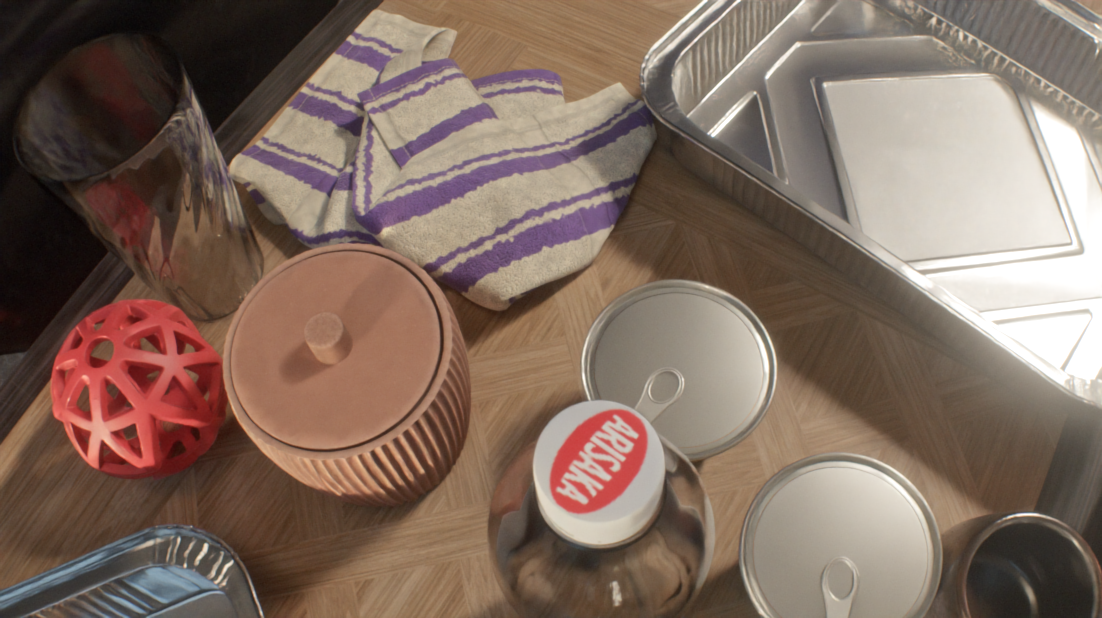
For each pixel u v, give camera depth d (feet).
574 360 1.546
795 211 1.551
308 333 1.180
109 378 1.250
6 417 1.536
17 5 1.613
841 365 1.521
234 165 1.727
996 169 1.702
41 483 1.463
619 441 0.718
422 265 1.559
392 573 1.382
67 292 1.930
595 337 1.359
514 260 1.533
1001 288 1.576
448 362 1.205
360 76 1.856
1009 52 1.828
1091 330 1.523
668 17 1.920
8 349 1.767
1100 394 1.293
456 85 1.774
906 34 1.876
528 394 1.519
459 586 1.369
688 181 1.712
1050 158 1.711
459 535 1.409
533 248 1.545
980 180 1.691
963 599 1.109
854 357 1.527
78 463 1.481
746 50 1.841
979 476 1.413
